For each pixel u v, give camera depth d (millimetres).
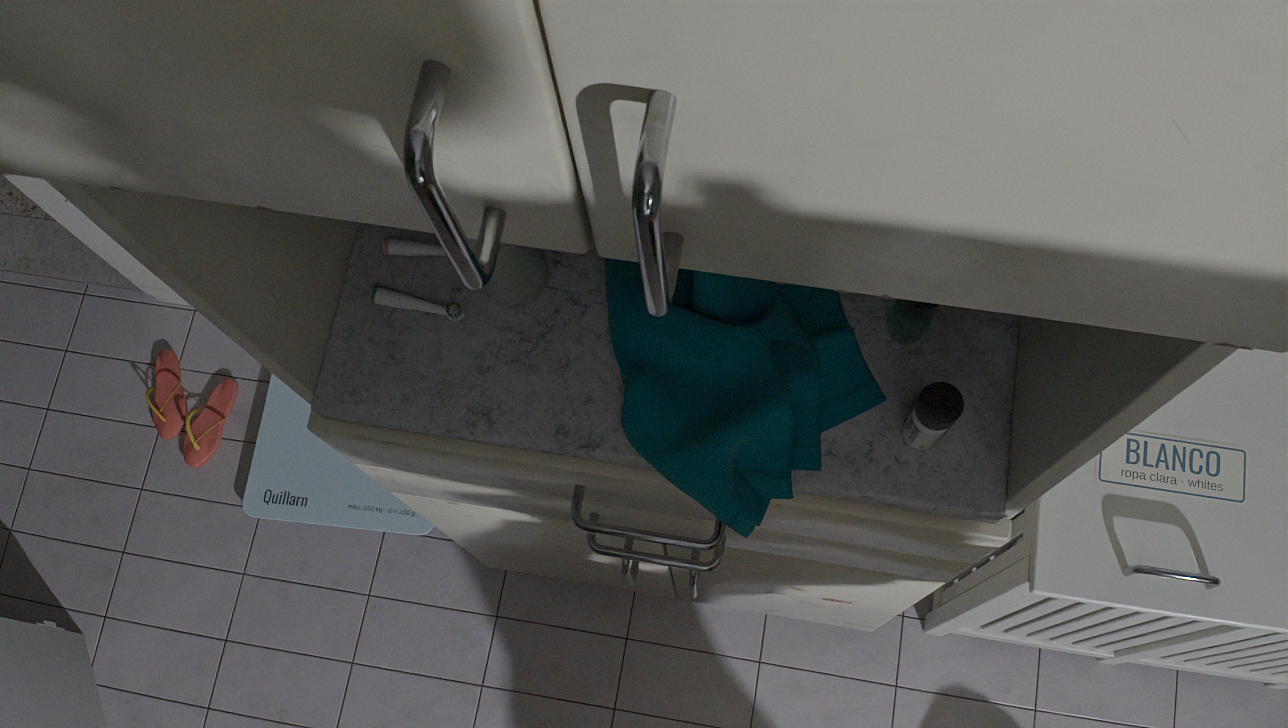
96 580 1766
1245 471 1145
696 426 840
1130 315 440
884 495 846
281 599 1745
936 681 1669
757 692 1675
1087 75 300
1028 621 1480
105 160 465
